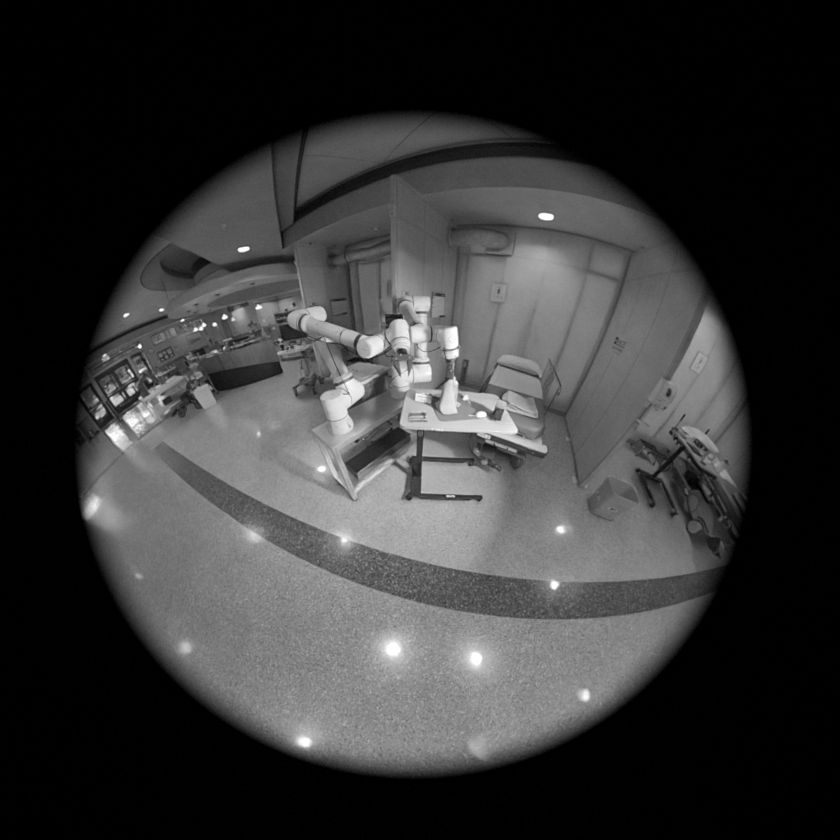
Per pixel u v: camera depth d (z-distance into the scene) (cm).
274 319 800.3
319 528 144.7
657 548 105.9
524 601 101.7
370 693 62.0
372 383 170.8
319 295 289.9
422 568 124.5
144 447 209.1
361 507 162.6
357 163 89.9
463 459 198.7
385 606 103.9
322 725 42.1
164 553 96.5
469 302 259.1
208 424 263.5
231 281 215.6
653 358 91.1
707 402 117.9
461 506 164.6
